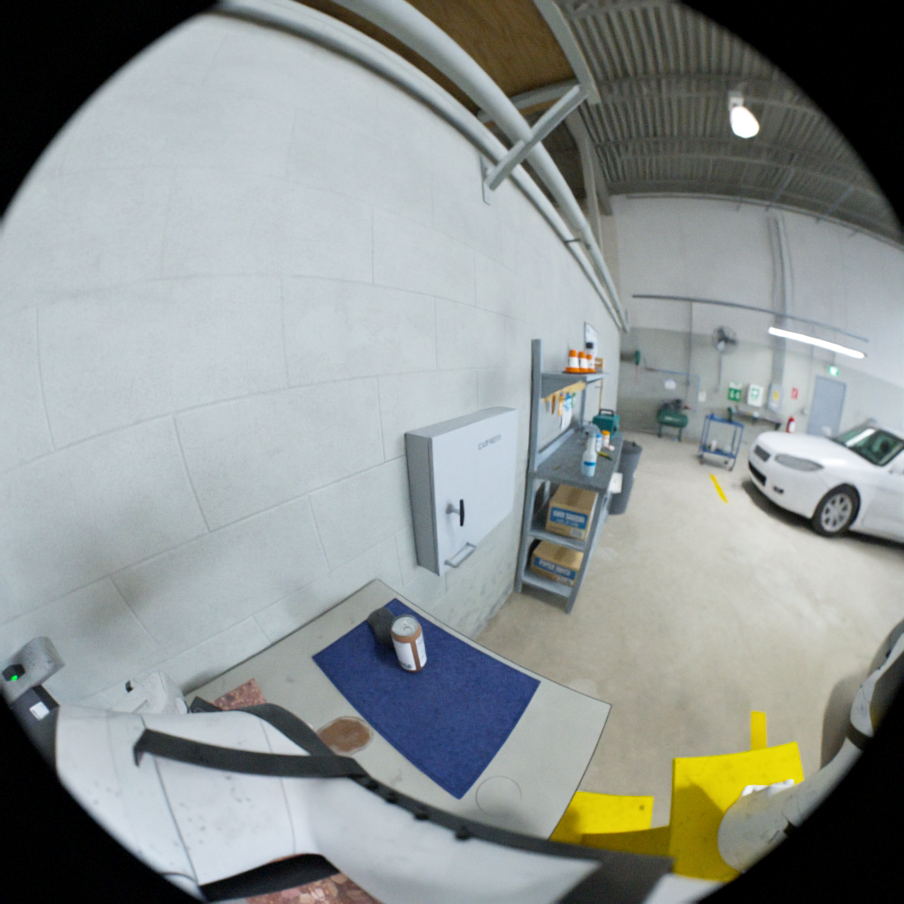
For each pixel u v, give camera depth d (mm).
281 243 335
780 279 2468
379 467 632
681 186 2961
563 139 2762
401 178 466
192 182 175
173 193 162
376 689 380
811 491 1385
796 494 1560
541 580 1607
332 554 560
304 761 73
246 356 352
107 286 145
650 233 4079
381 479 643
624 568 1767
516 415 961
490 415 847
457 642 486
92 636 145
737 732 440
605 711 304
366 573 651
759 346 3352
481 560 1187
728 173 1858
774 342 3066
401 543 739
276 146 241
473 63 254
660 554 1832
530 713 331
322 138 292
